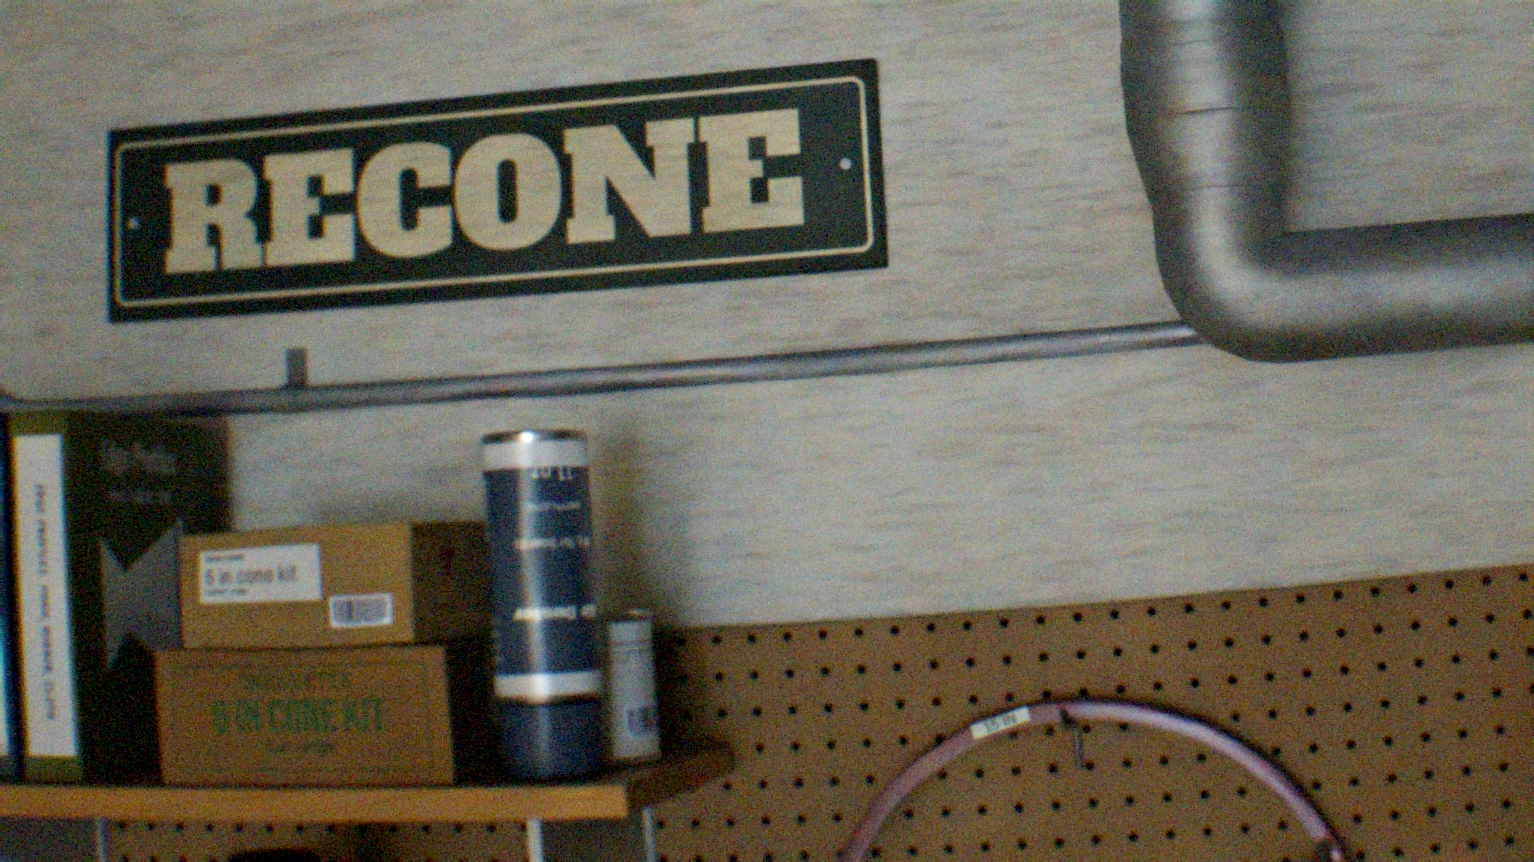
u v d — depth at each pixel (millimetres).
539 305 1596
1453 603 1492
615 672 1360
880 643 1508
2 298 1621
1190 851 1467
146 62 1654
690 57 1628
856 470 1558
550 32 1639
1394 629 1491
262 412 1576
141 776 1329
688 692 1508
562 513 1312
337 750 1277
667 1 1639
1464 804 1463
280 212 1609
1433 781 1468
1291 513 1535
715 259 1583
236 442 1587
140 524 1414
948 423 1562
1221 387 1556
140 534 1412
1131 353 1565
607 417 1576
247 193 1614
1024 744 1489
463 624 1362
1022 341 1549
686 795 1493
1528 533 1523
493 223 1598
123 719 1348
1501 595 1492
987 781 1484
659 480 1564
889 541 1547
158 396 1578
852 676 1505
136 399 1577
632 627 1377
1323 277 1337
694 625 1541
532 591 1294
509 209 1600
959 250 1587
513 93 1618
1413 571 1522
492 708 1359
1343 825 1465
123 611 1372
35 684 1298
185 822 1504
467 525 1388
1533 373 1546
